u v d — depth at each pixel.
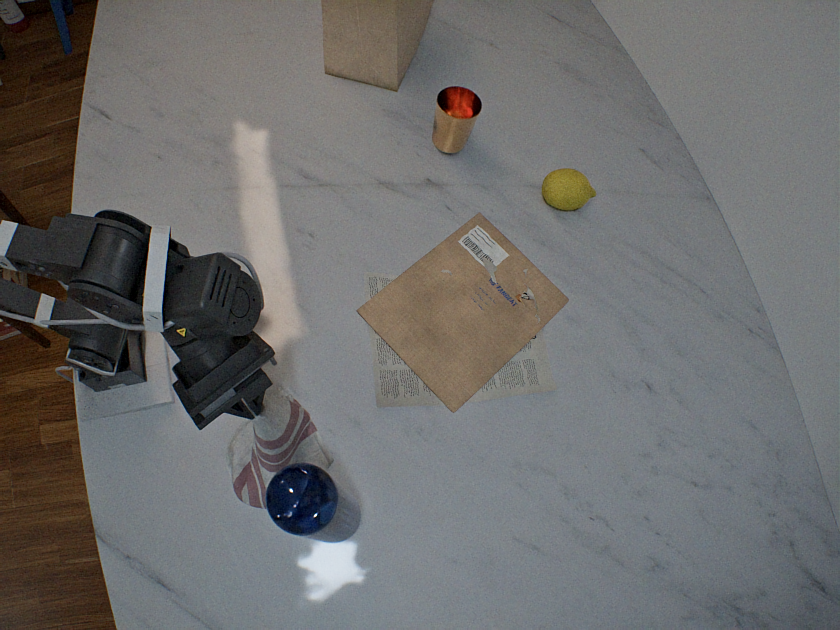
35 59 2.016
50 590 1.287
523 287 0.885
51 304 0.559
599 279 0.917
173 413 0.747
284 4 1.086
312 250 0.869
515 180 0.970
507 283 0.885
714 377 0.877
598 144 1.033
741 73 0.847
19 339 1.558
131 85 0.958
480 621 0.692
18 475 1.397
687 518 0.779
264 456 0.624
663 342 0.889
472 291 0.873
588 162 1.011
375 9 0.823
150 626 0.625
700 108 0.991
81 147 0.892
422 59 1.059
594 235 0.949
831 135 0.695
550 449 0.798
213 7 1.065
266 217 0.881
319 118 0.969
